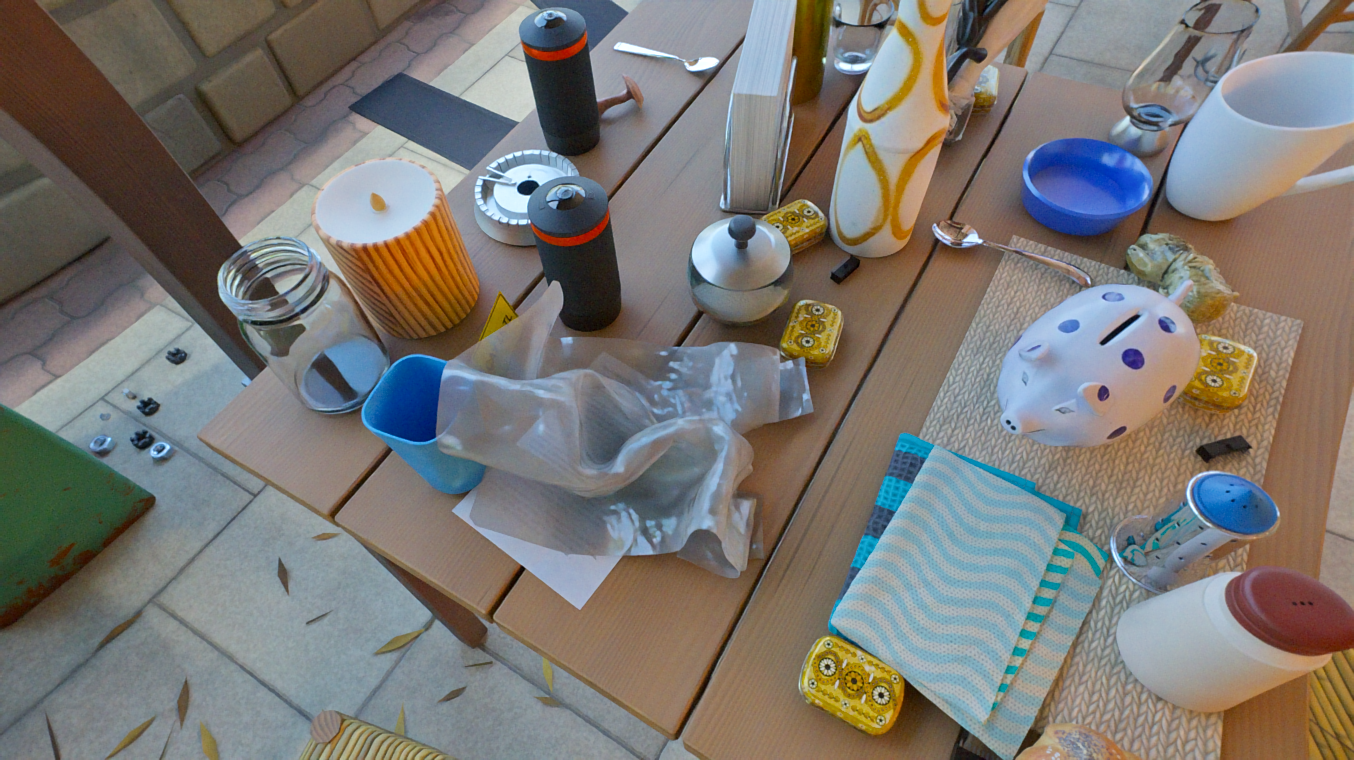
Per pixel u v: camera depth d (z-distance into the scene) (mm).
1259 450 554
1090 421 491
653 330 648
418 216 579
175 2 1595
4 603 1187
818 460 574
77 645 1189
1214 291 587
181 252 1066
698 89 827
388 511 569
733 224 578
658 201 734
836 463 569
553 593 527
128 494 1257
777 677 489
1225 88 643
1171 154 731
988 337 620
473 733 1080
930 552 509
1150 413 502
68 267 1625
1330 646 383
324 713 758
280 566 1232
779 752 466
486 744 1072
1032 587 494
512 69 1934
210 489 1319
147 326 1528
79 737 1120
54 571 1218
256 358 1248
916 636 480
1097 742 435
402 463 590
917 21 517
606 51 871
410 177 607
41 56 869
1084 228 663
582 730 1074
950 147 751
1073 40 1862
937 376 607
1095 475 549
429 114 1847
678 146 776
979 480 538
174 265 1066
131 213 992
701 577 527
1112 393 487
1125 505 536
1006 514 521
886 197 617
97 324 1537
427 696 1111
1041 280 649
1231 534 436
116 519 1259
